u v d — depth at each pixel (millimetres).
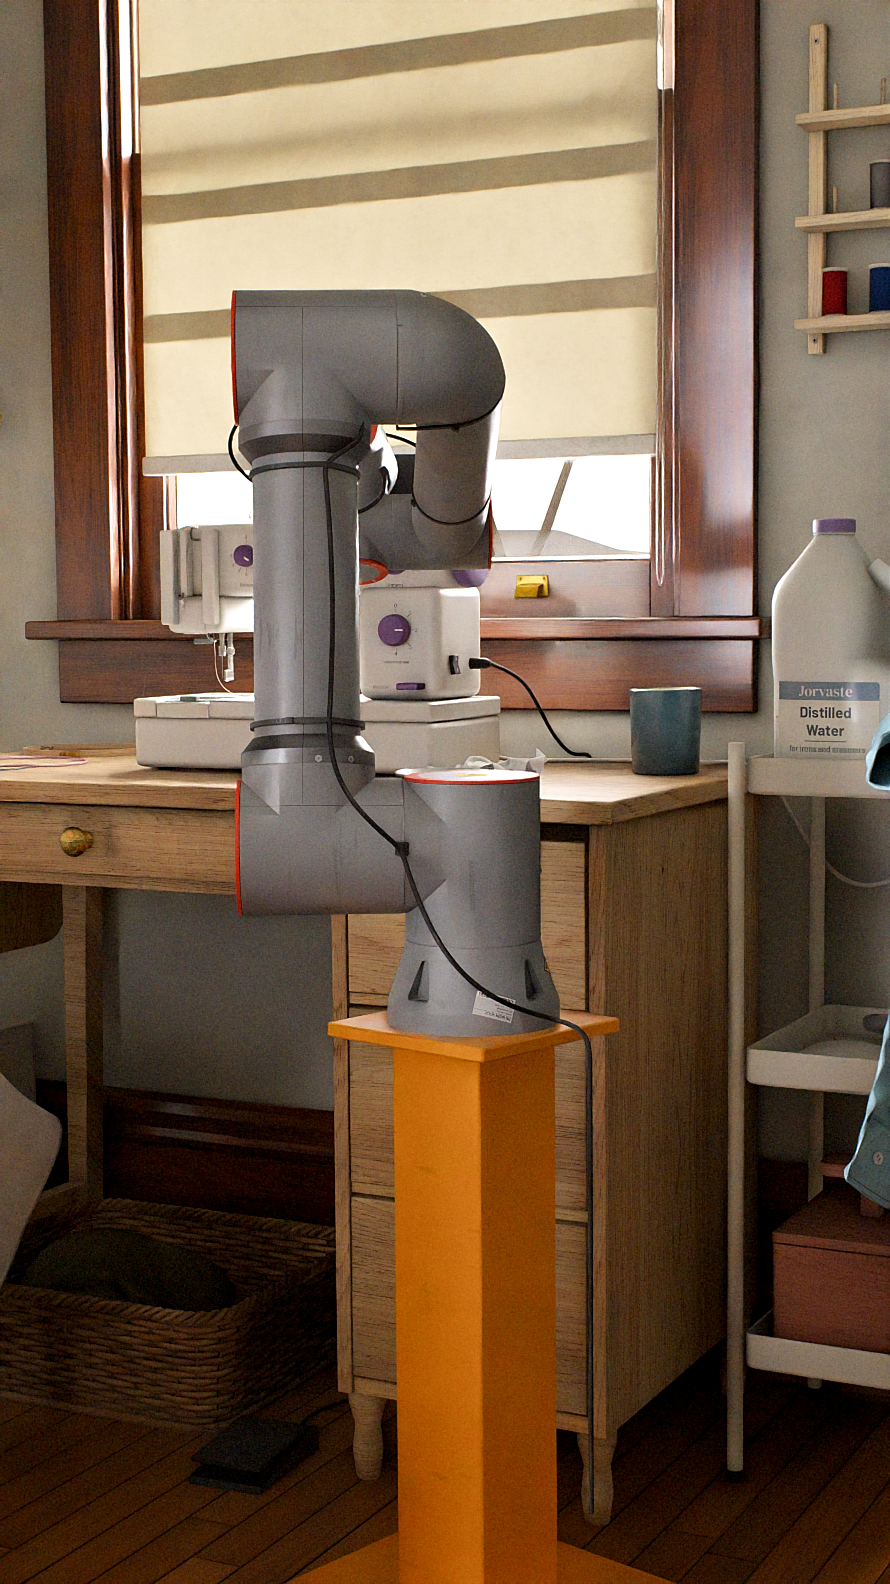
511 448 2795
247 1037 3042
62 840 2477
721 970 2525
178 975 3087
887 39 2535
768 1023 2694
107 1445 2522
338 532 1883
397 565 2296
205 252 2990
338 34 2875
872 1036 2589
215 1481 2389
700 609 2673
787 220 2605
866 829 2619
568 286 2751
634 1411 2327
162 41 2998
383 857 1843
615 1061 2251
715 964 2506
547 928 2243
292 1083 3015
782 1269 2389
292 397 1868
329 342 1872
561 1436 2537
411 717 2468
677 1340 2434
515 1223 1892
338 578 1880
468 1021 1841
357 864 1843
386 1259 2361
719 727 2693
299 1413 2616
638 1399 2336
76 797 2466
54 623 3062
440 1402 1904
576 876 2224
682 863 2404
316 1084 2997
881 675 2294
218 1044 3065
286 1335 2665
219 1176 3057
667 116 2694
